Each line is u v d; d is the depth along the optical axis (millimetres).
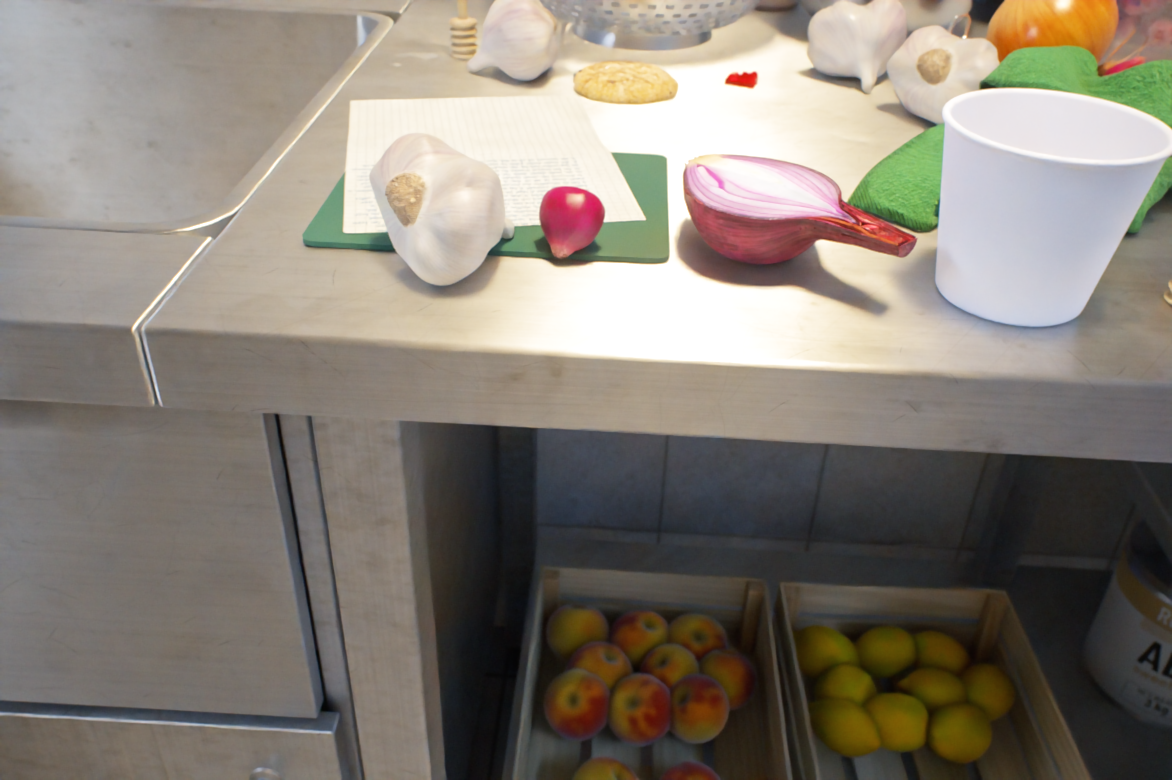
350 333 421
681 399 424
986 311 441
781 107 679
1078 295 433
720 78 729
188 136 914
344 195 529
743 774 1038
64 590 542
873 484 1319
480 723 1359
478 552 1144
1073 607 1259
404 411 435
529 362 418
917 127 653
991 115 459
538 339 421
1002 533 1243
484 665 1260
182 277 461
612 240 494
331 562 545
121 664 572
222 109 899
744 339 426
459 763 1085
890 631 1102
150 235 492
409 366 422
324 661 585
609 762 973
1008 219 412
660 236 499
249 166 926
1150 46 831
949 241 443
